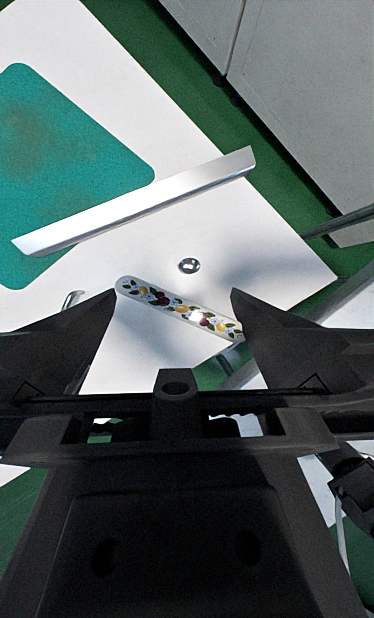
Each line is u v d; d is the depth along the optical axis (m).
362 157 0.880
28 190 0.284
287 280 0.332
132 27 1.047
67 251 0.302
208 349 0.347
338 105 0.795
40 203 0.288
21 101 0.264
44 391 0.068
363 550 1.877
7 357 0.054
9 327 0.321
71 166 0.281
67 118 0.270
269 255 0.322
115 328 0.331
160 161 0.288
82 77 0.265
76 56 0.260
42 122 0.269
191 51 1.081
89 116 0.271
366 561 1.907
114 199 0.277
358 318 0.311
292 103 0.902
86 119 0.271
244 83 0.976
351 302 0.306
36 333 0.063
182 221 0.305
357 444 0.357
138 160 0.284
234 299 0.121
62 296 0.317
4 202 0.285
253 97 1.000
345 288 0.340
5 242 0.295
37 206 0.288
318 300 1.387
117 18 1.037
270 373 0.092
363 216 0.572
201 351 0.347
